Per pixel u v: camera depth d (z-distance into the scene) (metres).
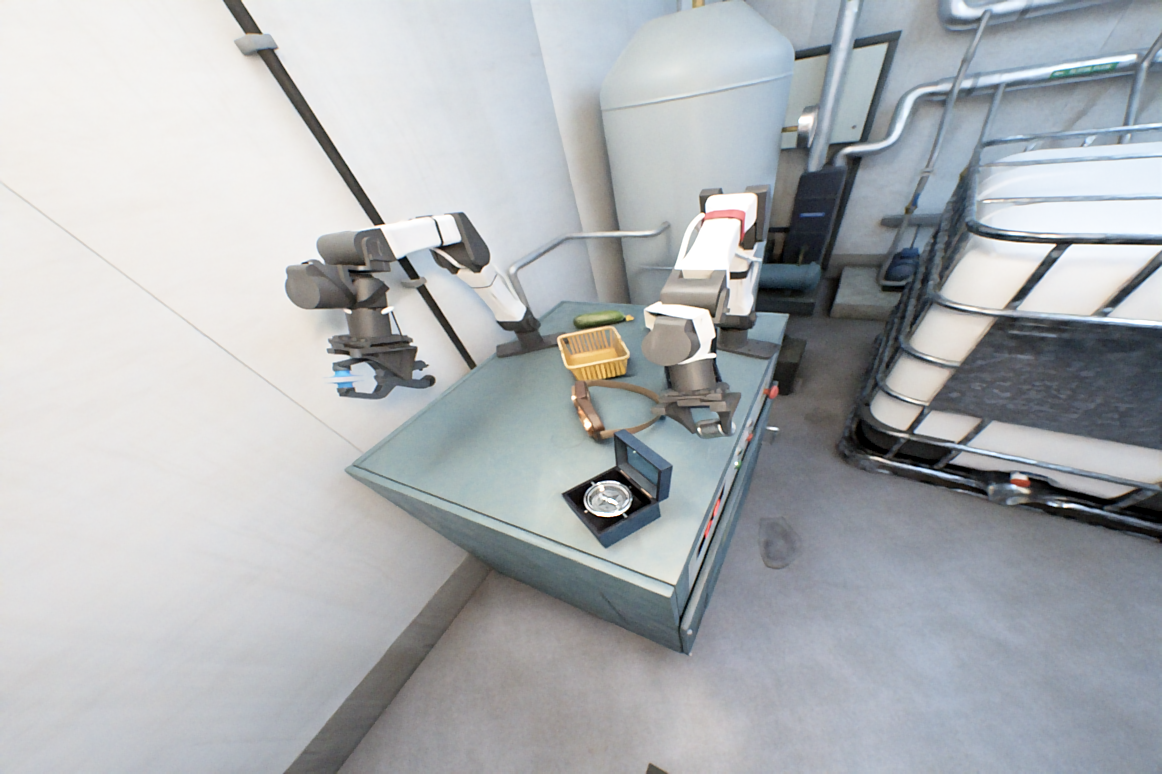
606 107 1.071
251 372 0.674
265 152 0.610
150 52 0.490
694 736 1.049
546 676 1.213
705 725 1.064
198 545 0.677
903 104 2.004
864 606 1.229
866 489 1.548
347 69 0.672
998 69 1.883
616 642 1.257
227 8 0.535
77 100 0.455
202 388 0.624
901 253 2.504
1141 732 0.931
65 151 0.458
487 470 0.735
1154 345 0.843
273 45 0.551
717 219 0.530
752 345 0.909
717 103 0.943
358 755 1.130
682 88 0.926
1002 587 1.211
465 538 0.871
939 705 1.023
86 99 0.460
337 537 0.905
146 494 0.601
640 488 0.580
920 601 1.216
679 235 1.224
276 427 0.731
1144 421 0.969
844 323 2.495
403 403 0.959
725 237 0.511
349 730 1.103
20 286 0.457
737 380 0.831
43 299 0.473
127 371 0.549
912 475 1.565
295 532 0.817
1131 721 0.948
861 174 2.418
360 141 0.719
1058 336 0.913
